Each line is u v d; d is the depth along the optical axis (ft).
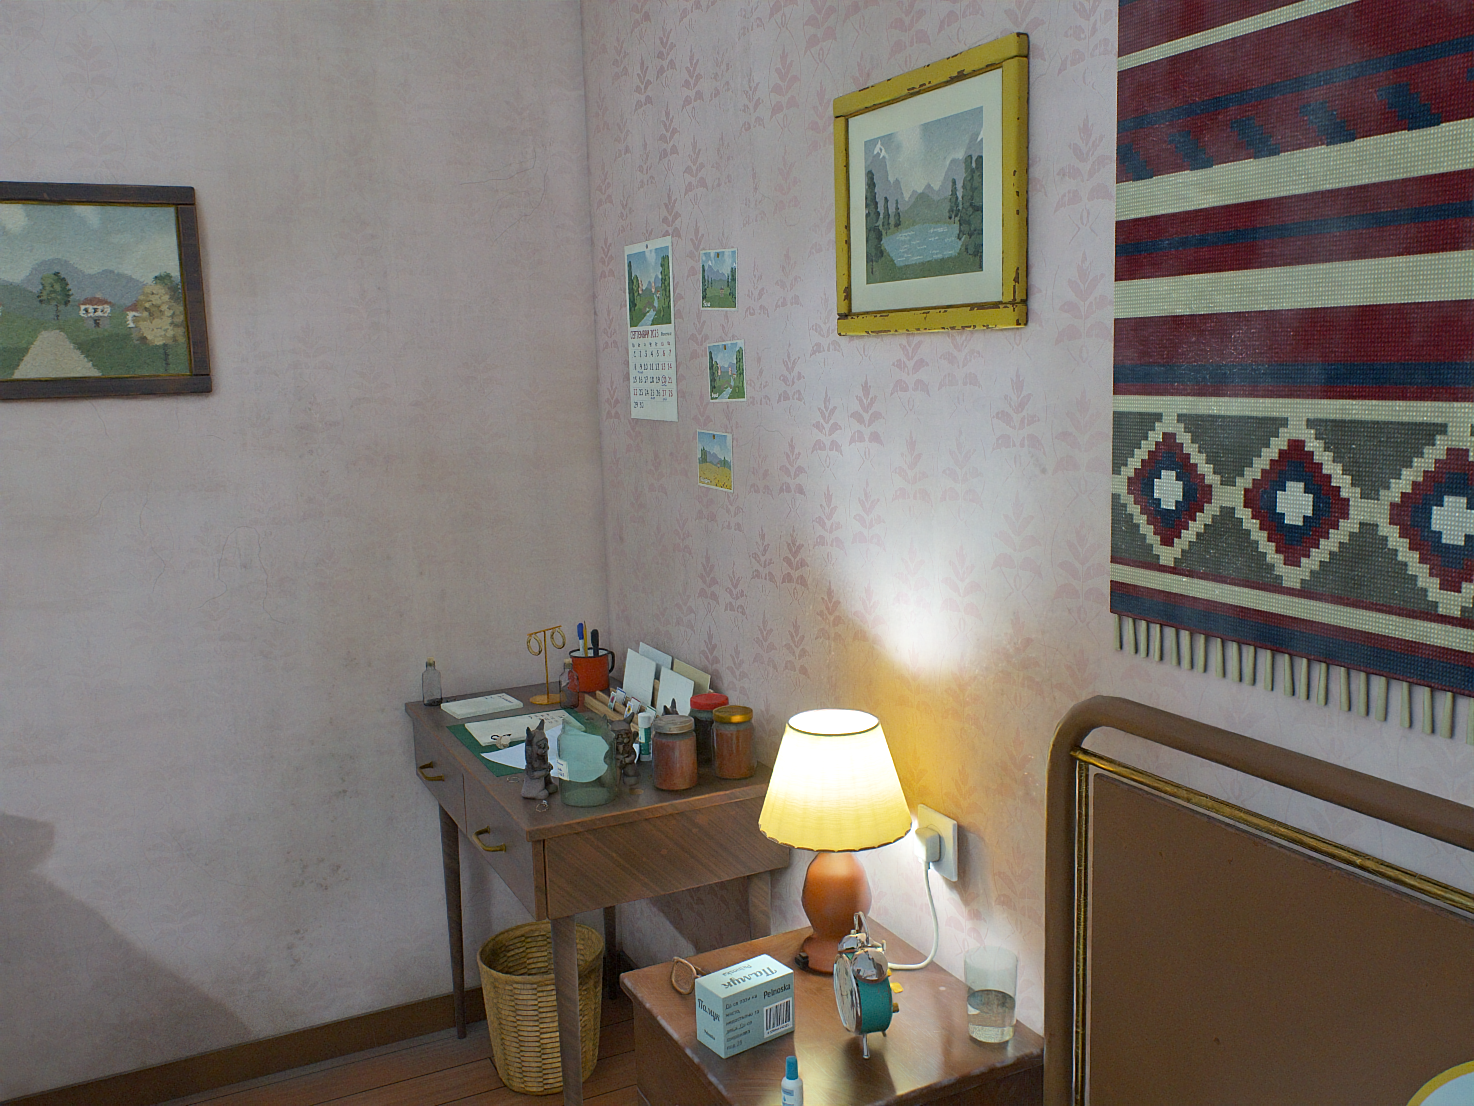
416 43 8.579
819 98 6.304
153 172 7.978
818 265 6.460
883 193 5.813
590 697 8.722
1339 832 3.979
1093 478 4.817
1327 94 3.743
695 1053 5.230
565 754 7.703
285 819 8.812
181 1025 8.671
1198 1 4.132
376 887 9.152
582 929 9.089
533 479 9.302
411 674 9.078
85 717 8.180
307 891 8.938
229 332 8.282
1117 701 4.490
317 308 8.503
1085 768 4.700
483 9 8.746
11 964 8.162
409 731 9.121
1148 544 4.553
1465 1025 3.418
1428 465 3.567
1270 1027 4.016
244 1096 8.678
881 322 5.879
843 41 6.065
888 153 5.748
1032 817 5.332
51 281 7.770
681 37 7.626
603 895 6.781
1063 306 4.876
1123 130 4.476
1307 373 3.893
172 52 7.945
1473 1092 3.412
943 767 5.881
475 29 8.738
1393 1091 3.637
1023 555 5.227
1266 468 4.063
